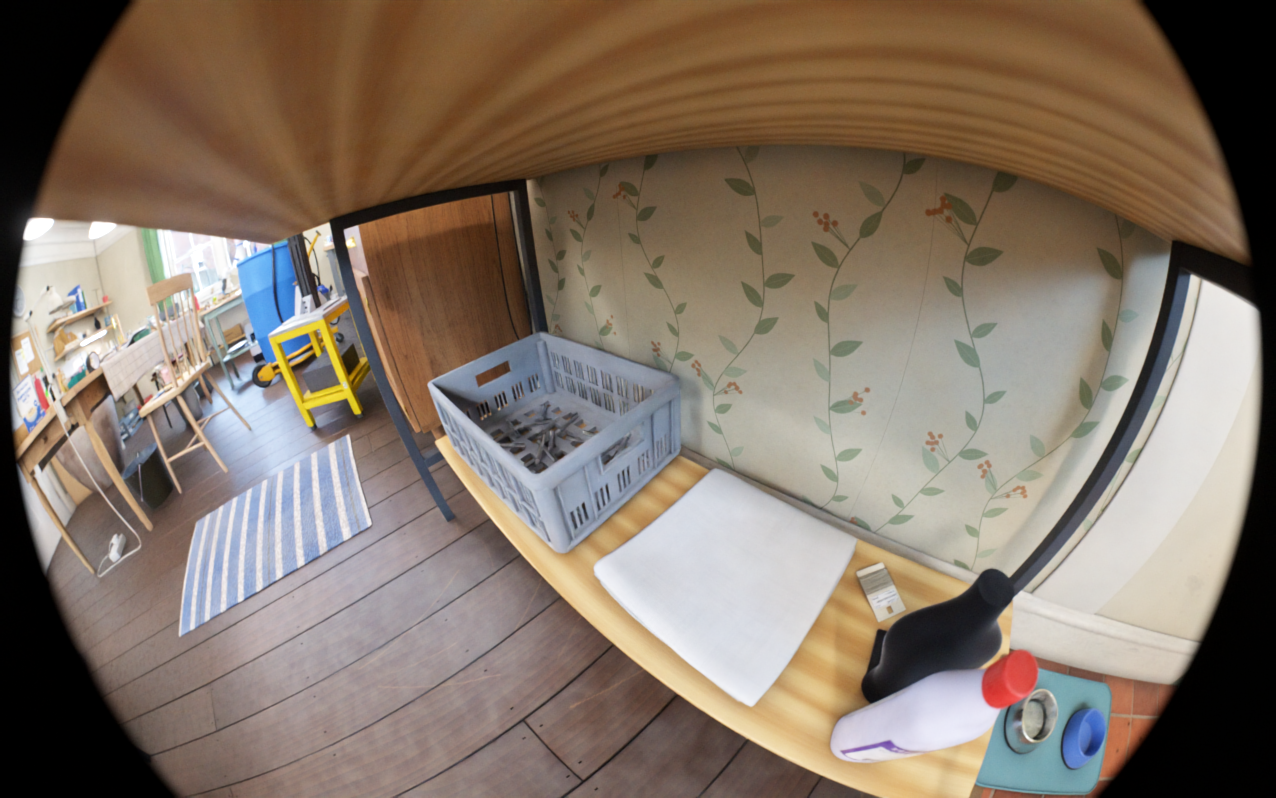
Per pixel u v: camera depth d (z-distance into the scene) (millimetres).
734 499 519
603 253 693
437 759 275
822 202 378
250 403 1386
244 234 208
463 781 250
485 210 805
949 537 382
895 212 318
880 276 364
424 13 52
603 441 459
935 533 401
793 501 592
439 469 946
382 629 483
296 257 959
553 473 401
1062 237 169
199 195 70
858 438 465
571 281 804
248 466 879
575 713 393
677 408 590
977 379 307
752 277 496
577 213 697
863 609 334
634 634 360
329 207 311
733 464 675
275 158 97
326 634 429
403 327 735
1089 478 163
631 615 384
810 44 88
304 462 934
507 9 63
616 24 84
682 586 398
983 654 144
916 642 191
